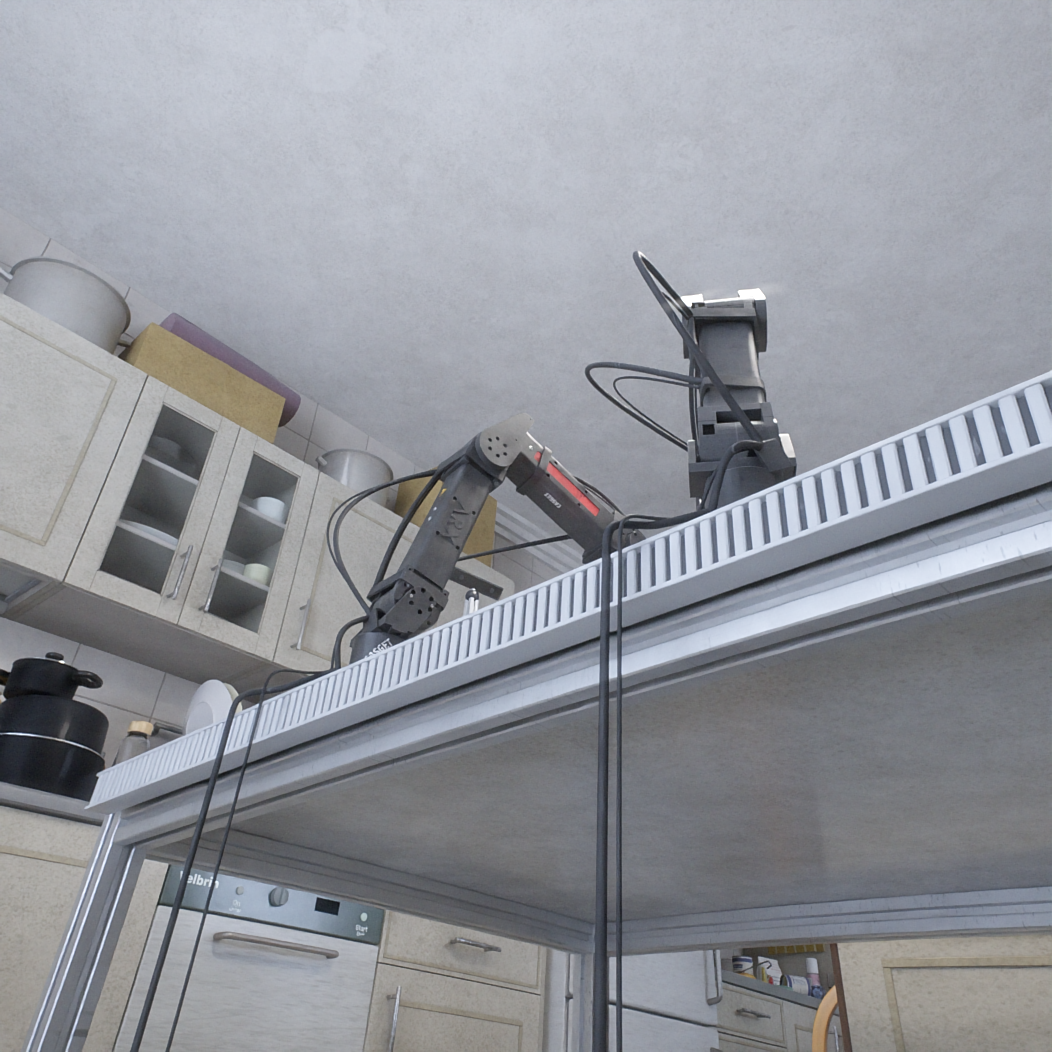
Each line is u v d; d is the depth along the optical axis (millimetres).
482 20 2337
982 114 2481
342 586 2949
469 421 3649
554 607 669
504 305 3116
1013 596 518
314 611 2833
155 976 770
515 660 708
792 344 3195
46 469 2380
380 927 2345
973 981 1333
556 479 1233
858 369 3282
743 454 718
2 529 2250
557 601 672
